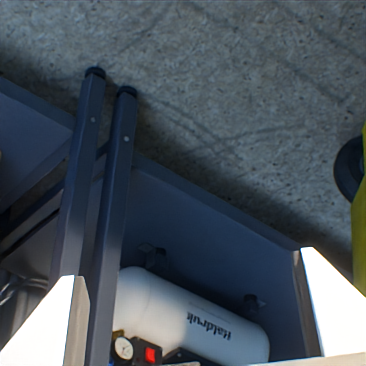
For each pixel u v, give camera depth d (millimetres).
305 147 2003
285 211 2196
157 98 1917
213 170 2094
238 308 2196
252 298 2182
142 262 2115
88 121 1766
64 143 1815
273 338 2356
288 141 1992
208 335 2037
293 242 2063
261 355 2114
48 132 1773
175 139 2018
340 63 1788
